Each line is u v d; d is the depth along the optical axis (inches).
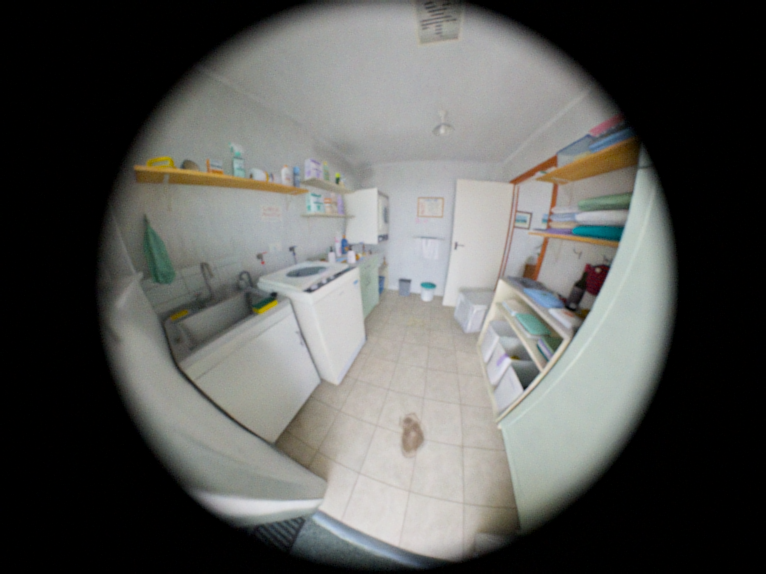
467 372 45.87
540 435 14.43
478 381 41.74
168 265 15.82
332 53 16.00
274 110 28.57
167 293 16.73
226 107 17.67
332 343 37.95
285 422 26.25
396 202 93.29
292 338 30.52
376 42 14.45
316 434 27.61
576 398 11.40
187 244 19.87
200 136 15.92
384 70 21.50
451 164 74.00
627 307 7.82
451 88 25.33
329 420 31.60
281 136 34.67
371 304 81.40
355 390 41.29
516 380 27.27
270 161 34.47
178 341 12.89
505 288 45.68
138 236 11.18
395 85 26.27
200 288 23.33
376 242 81.37
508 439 20.91
